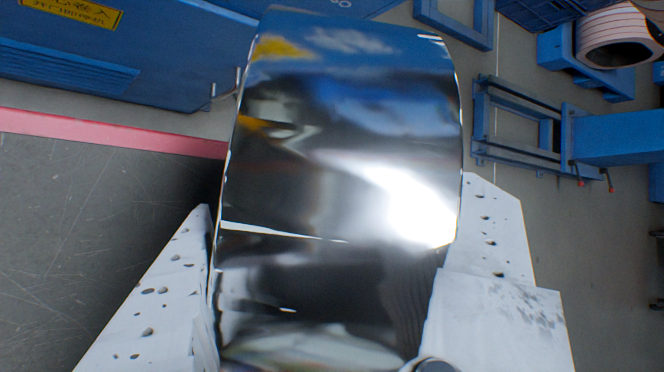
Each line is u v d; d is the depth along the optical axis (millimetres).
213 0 498
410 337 86
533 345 50
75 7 511
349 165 83
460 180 85
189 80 784
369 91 90
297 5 498
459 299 57
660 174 3282
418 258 83
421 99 91
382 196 83
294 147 83
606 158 2162
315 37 98
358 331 85
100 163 237
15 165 213
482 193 102
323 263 82
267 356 87
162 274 81
